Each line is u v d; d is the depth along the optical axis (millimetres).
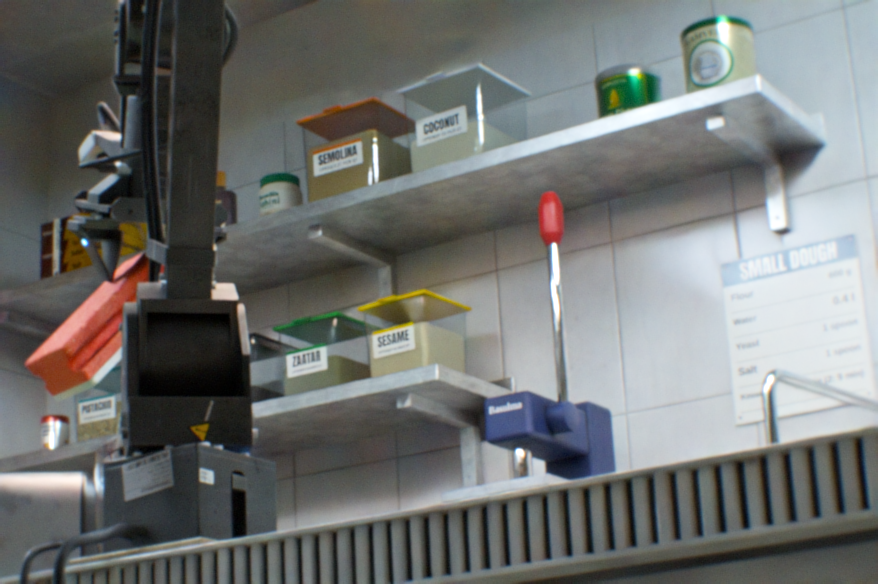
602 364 3426
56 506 1690
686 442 3291
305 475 3761
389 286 3715
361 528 1046
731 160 3319
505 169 3321
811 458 902
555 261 3158
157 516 1215
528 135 3639
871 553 911
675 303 3368
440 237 3655
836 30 3305
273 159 4006
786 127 3180
